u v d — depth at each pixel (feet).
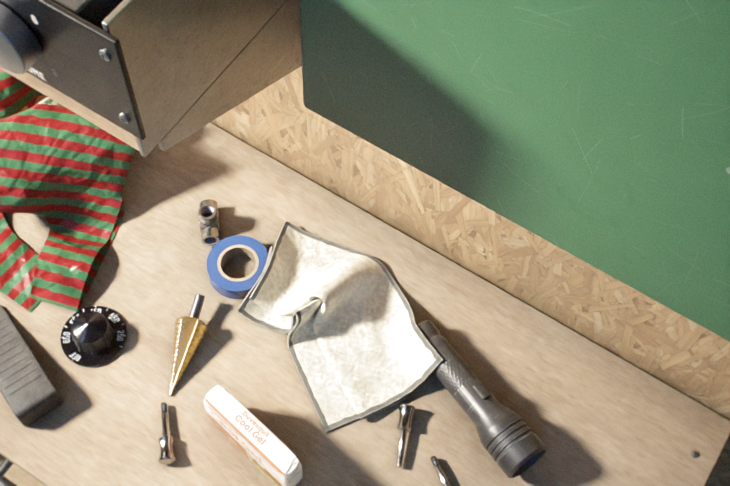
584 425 3.192
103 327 3.232
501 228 3.129
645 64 1.521
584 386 3.253
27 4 1.770
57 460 3.116
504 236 3.155
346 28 1.886
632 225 1.846
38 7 1.754
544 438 3.171
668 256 1.855
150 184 3.581
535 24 1.591
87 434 3.156
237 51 2.157
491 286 3.414
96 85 1.866
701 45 1.431
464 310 3.371
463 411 3.208
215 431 3.166
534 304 3.376
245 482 3.093
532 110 1.758
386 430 3.176
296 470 2.944
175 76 1.980
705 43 1.424
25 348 3.217
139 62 1.839
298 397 3.222
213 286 3.383
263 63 2.300
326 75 2.049
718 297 1.863
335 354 3.263
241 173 3.608
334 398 3.213
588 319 3.249
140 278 3.409
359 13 1.829
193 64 2.018
